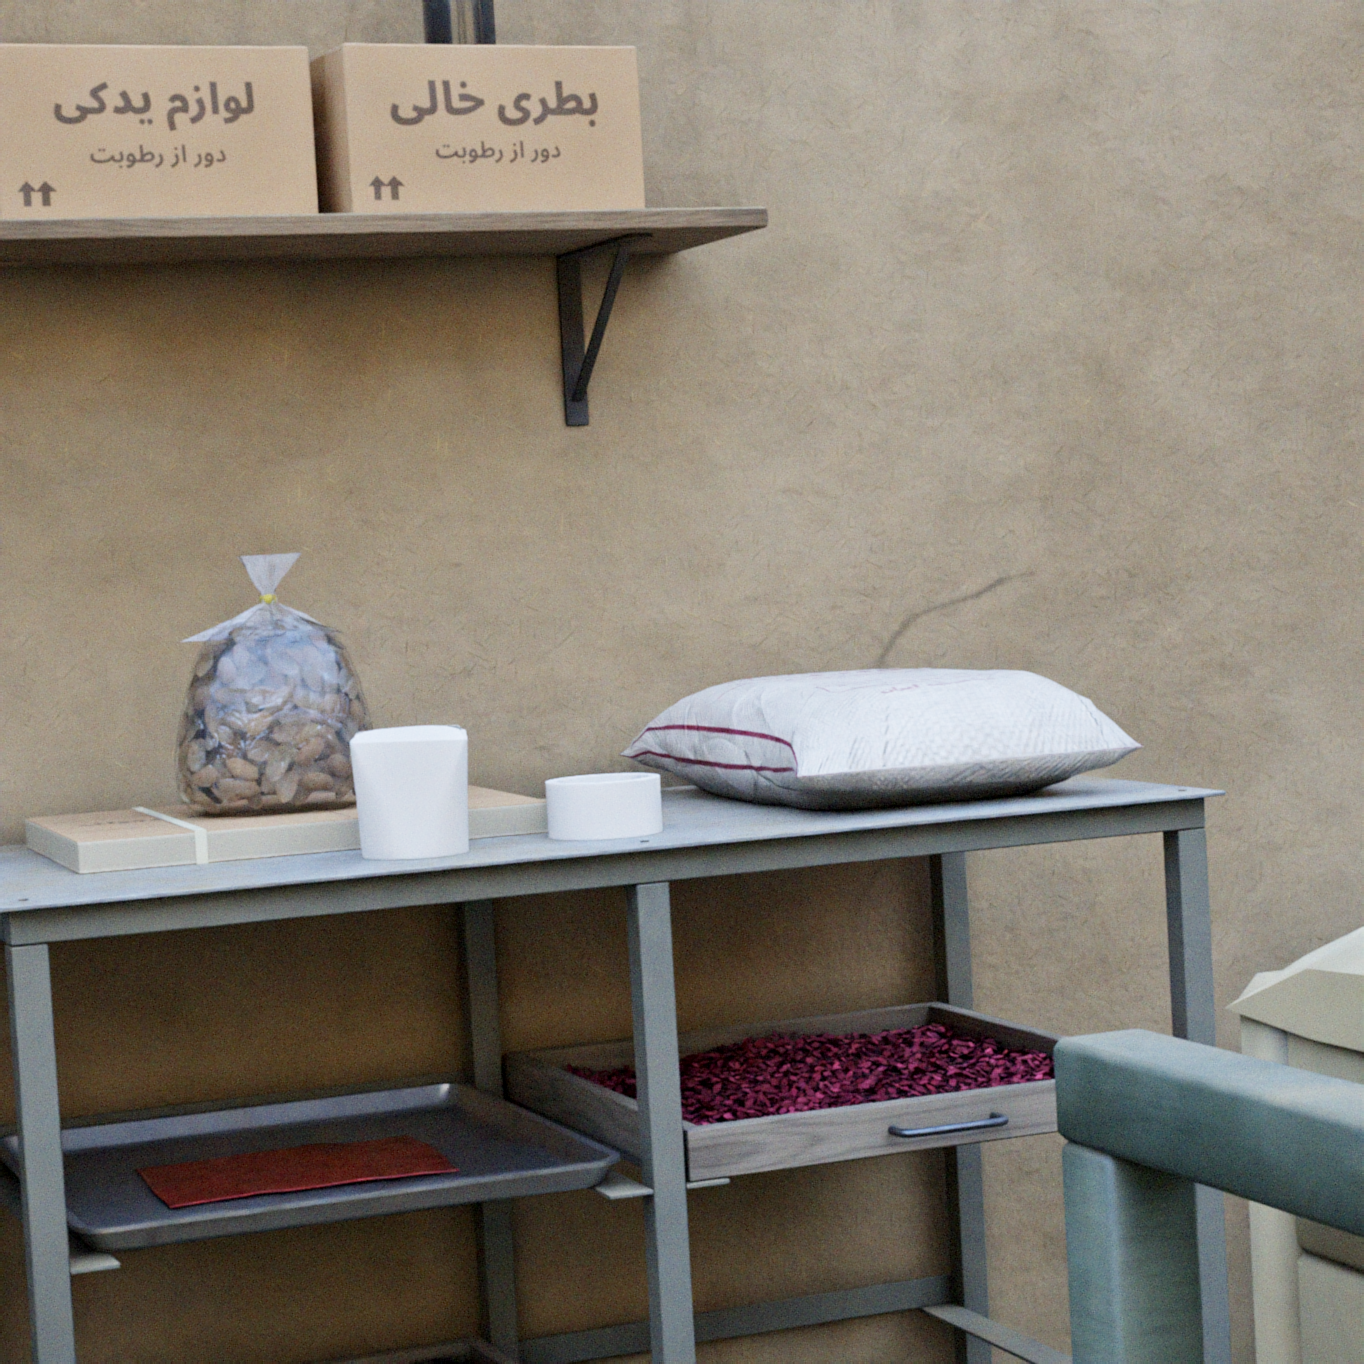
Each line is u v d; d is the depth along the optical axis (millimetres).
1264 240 3499
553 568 3201
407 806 2640
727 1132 2708
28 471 3004
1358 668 3558
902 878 3355
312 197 2913
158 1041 3064
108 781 3040
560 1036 3217
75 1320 3041
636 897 2667
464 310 3160
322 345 3107
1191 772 3482
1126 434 3441
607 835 2721
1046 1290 3432
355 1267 3143
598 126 3005
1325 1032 1367
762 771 2887
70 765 3026
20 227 2757
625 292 3223
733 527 3273
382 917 3144
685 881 3263
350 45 2904
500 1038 3193
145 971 3058
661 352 3239
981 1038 3190
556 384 3198
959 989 3327
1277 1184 1221
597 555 3219
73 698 3025
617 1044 3185
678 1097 2684
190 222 2812
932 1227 3379
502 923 3191
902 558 3345
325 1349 3134
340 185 2933
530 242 3037
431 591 3155
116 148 2840
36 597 3010
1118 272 3432
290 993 3112
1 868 2765
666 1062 2679
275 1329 3115
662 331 3239
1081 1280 1378
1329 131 3526
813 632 3310
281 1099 3086
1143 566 3453
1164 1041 1363
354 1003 3136
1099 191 3421
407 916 3154
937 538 3360
